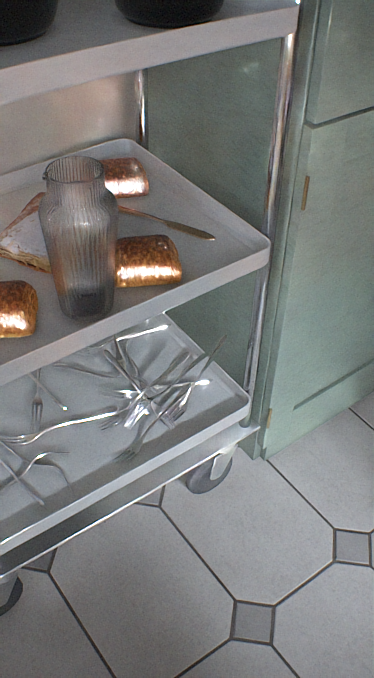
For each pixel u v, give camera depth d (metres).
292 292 0.997
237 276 0.879
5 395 1.131
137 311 0.798
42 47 0.644
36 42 0.655
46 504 0.976
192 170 1.075
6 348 0.773
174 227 0.960
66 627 1.036
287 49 0.736
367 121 0.873
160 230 0.958
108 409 1.107
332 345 1.193
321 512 1.208
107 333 0.788
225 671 0.992
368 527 1.186
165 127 1.091
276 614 1.062
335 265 1.045
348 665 1.001
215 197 1.050
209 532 1.173
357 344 1.254
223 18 0.724
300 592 1.091
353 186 0.953
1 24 0.616
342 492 1.241
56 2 0.652
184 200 1.019
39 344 0.779
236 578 1.108
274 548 1.152
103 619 1.048
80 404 1.122
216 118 0.968
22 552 0.987
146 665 0.996
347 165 0.915
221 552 1.144
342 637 1.035
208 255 0.916
